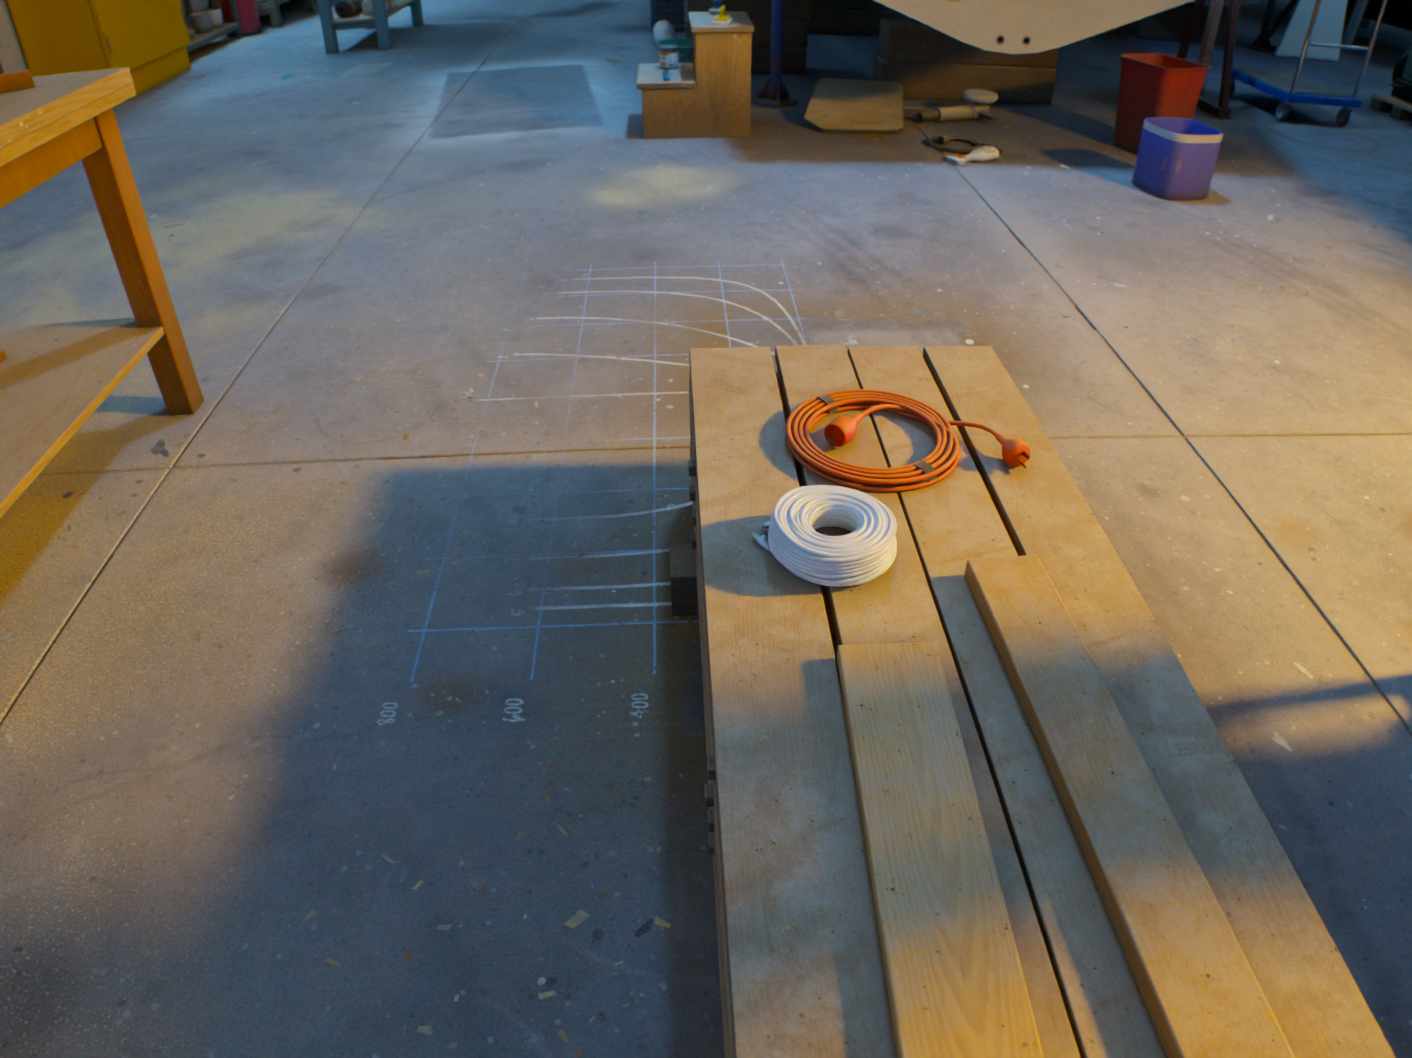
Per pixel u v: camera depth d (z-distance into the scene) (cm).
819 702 108.6
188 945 114.6
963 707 107.9
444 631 162.9
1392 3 760.0
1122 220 337.8
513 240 312.5
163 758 138.9
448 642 160.8
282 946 115.3
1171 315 270.6
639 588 172.4
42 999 107.3
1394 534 186.1
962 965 80.5
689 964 115.2
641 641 161.5
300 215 340.0
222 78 569.9
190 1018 106.8
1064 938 84.6
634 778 138.6
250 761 139.2
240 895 120.8
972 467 147.2
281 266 299.0
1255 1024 74.4
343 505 192.3
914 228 323.1
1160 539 184.4
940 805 94.4
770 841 93.7
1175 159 350.3
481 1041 106.6
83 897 119.1
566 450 209.1
